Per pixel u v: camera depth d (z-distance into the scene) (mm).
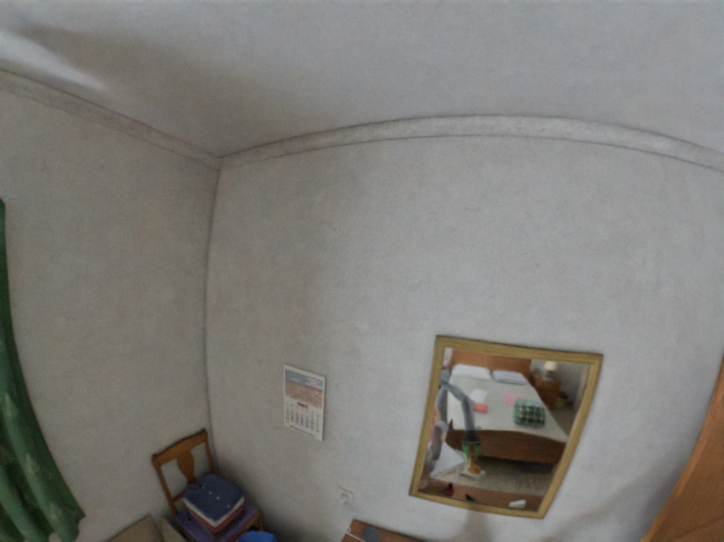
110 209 739
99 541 464
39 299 487
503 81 538
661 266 539
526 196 719
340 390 963
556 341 682
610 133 578
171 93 609
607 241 619
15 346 366
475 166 779
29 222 429
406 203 869
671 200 513
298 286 1037
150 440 909
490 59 472
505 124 718
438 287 828
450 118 762
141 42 362
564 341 672
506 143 737
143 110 666
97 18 227
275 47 487
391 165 890
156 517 818
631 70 327
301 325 1031
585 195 644
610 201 610
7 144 282
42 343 491
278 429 1093
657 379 529
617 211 602
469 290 790
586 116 563
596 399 617
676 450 453
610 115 513
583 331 649
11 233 368
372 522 906
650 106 397
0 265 314
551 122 646
